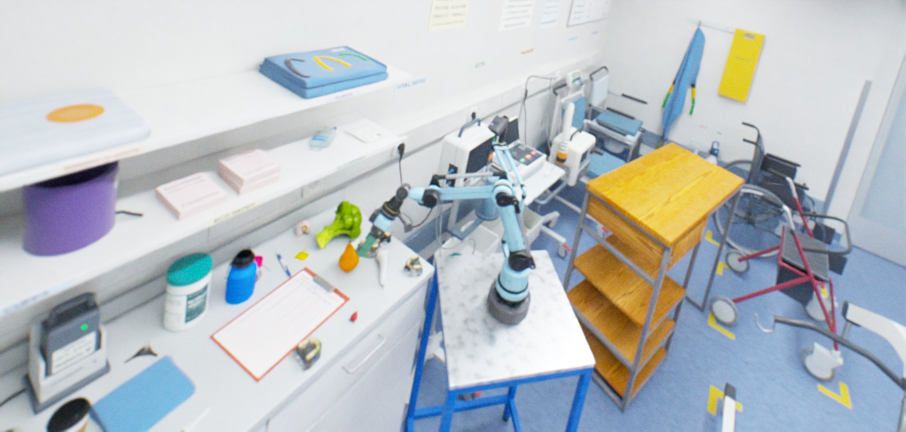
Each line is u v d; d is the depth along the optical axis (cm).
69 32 98.2
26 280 83.8
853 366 258.4
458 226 285.7
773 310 290.2
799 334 274.3
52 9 94.9
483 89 268.6
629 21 465.3
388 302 141.1
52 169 79.5
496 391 203.2
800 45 384.8
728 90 410.2
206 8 121.5
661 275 193.2
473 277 159.3
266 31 138.3
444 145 179.7
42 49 95.1
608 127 372.7
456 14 223.9
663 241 191.8
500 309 143.0
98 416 96.9
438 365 209.7
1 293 80.5
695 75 427.2
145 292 124.8
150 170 119.5
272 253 150.8
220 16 125.2
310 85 125.3
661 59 448.8
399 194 141.3
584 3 382.5
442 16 214.2
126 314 120.9
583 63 408.7
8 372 102.5
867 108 373.2
